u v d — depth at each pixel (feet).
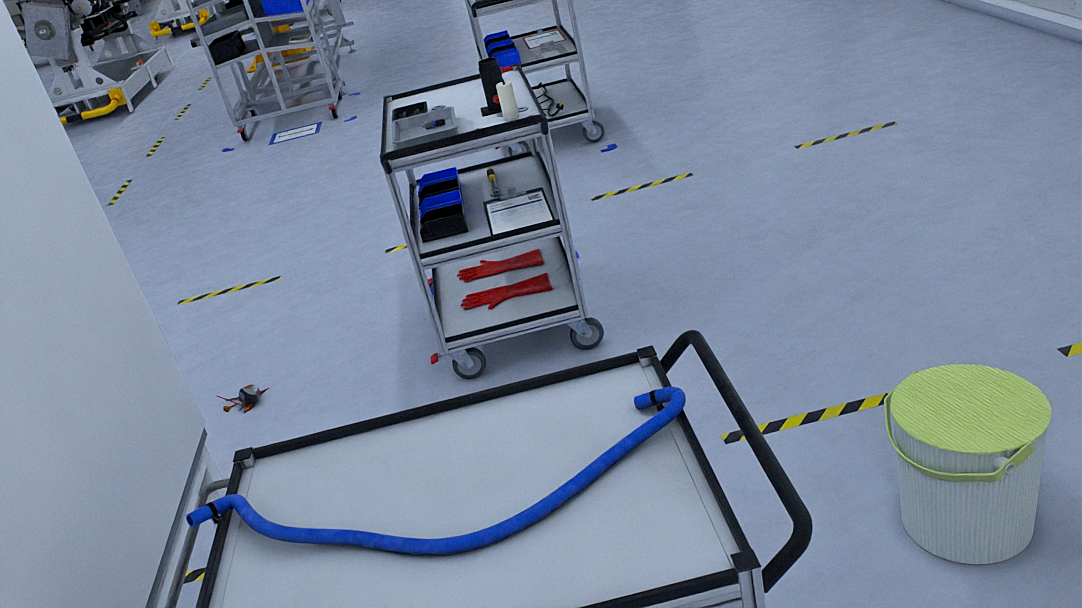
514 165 12.093
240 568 4.456
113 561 4.831
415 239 10.628
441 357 10.850
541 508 4.264
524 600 3.886
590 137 17.405
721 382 4.655
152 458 5.612
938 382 7.284
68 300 5.064
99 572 4.664
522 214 10.553
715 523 4.038
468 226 10.627
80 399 4.919
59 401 4.699
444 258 10.128
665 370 5.263
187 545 4.818
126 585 4.903
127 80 29.479
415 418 5.256
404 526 4.467
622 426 4.786
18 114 5.036
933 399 7.128
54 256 5.033
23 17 27.677
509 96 9.737
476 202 11.231
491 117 10.120
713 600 3.744
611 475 4.467
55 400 4.663
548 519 4.290
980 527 6.922
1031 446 6.497
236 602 4.254
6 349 4.342
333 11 24.002
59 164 5.373
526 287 11.384
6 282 4.489
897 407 7.131
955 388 7.185
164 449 5.819
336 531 4.409
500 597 3.930
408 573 4.177
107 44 33.576
